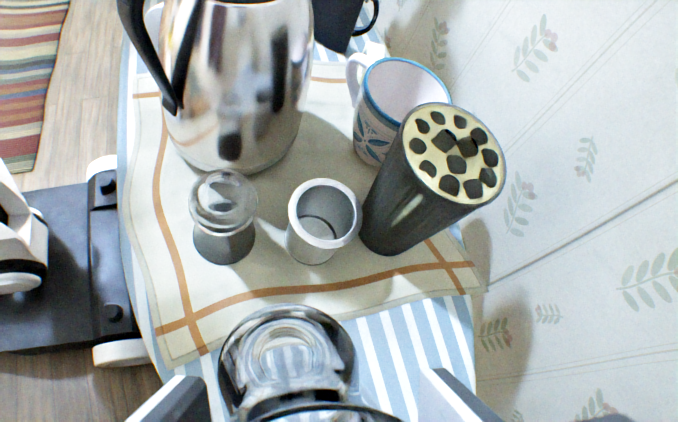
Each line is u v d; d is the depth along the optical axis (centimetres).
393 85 41.0
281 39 26.1
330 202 36.2
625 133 30.4
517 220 46.1
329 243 31.5
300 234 31.2
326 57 49.9
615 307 33.4
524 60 40.6
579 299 37.9
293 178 41.1
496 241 50.4
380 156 39.8
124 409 95.7
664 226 27.9
